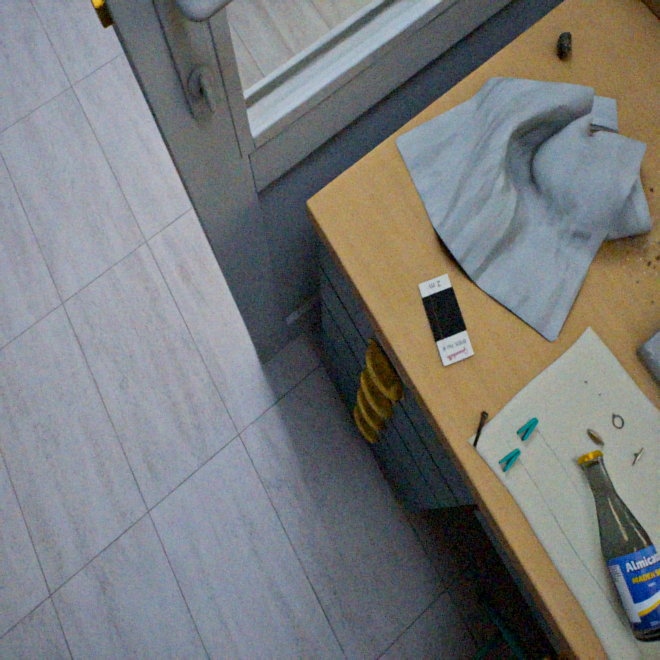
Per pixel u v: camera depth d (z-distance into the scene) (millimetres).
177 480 1311
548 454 584
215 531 1275
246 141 657
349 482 1305
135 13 440
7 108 1648
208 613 1223
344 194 684
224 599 1231
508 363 615
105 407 1367
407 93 889
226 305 1446
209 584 1241
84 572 1252
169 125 555
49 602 1234
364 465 1316
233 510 1289
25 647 1207
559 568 549
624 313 631
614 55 744
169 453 1331
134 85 1668
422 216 673
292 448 1331
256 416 1356
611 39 752
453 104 723
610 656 525
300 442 1335
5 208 1544
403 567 1246
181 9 411
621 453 583
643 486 573
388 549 1258
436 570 1243
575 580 546
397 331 629
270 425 1348
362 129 874
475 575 1239
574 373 610
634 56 743
